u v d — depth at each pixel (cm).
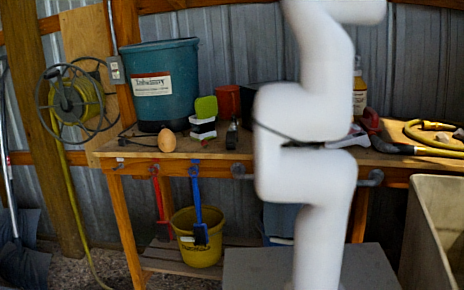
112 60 140.7
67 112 151.3
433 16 114.4
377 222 165.7
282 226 108.8
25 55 156.5
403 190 153.2
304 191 57.1
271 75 147.8
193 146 119.0
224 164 113.3
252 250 87.8
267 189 58.6
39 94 169.9
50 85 181.9
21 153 206.5
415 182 87.1
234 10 138.4
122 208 137.9
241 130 130.1
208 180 182.2
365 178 101.5
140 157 121.3
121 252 218.8
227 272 81.3
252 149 111.6
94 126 179.0
